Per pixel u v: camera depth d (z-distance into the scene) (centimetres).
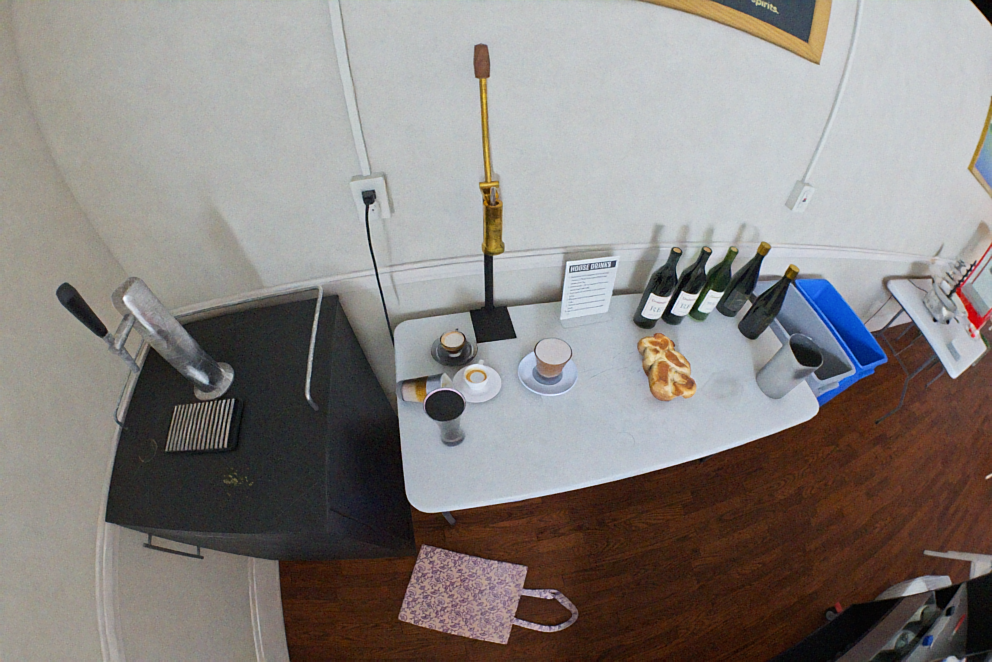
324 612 113.6
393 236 88.7
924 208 88.0
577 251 101.0
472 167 75.7
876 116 54.6
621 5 43.0
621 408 89.4
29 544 26.9
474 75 56.7
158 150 51.5
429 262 96.7
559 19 46.6
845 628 74.2
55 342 47.9
